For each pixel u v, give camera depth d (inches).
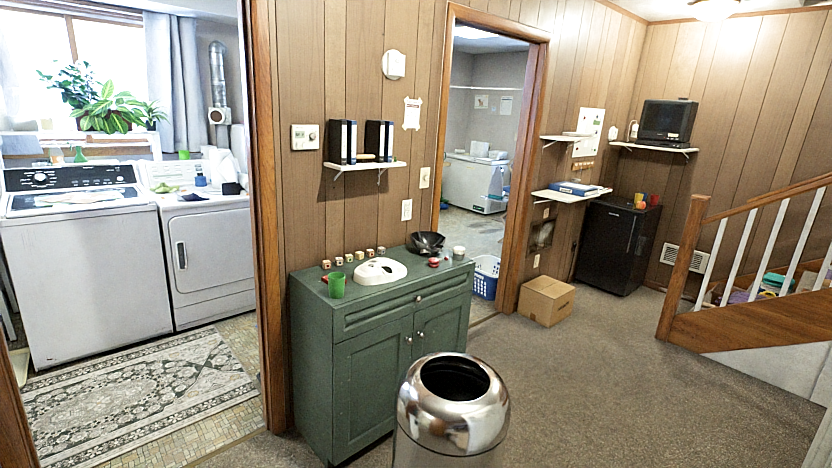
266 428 77.96
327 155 69.07
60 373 89.05
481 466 43.97
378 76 71.86
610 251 142.14
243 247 111.61
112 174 106.61
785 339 97.36
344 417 66.37
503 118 246.53
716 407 91.65
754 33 120.39
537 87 107.12
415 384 46.44
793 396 97.01
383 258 72.89
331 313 59.92
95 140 119.97
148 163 112.55
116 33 117.25
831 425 58.03
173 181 115.22
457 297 79.27
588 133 120.66
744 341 103.56
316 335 65.15
